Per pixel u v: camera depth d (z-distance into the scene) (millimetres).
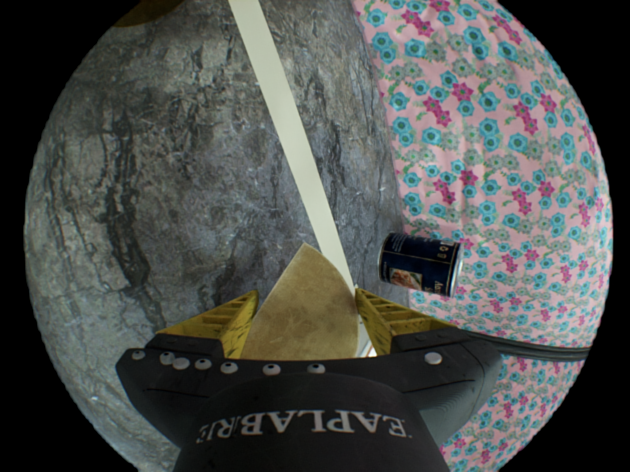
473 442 334
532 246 320
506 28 151
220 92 150
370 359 76
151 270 134
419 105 305
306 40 200
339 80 251
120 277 117
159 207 133
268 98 183
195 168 148
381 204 373
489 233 361
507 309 425
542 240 301
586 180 193
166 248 140
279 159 204
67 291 87
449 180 352
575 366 290
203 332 109
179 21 106
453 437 368
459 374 62
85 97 77
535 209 285
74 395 70
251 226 193
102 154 98
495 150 279
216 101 149
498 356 69
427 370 67
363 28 266
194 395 55
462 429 374
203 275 164
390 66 289
